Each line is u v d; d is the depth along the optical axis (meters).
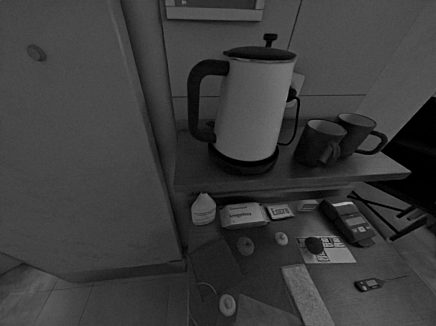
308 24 0.354
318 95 0.468
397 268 0.578
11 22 0.260
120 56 0.303
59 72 0.311
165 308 1.123
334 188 0.763
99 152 0.443
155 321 1.072
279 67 0.236
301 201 0.725
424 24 0.379
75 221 0.657
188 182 0.325
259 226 0.676
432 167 1.353
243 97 0.264
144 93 0.423
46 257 0.858
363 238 0.628
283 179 0.338
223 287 0.521
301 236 0.661
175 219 0.868
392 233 1.576
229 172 0.350
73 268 1.000
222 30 0.347
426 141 1.256
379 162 0.387
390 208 1.628
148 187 0.559
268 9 0.331
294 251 0.616
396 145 1.467
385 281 0.540
